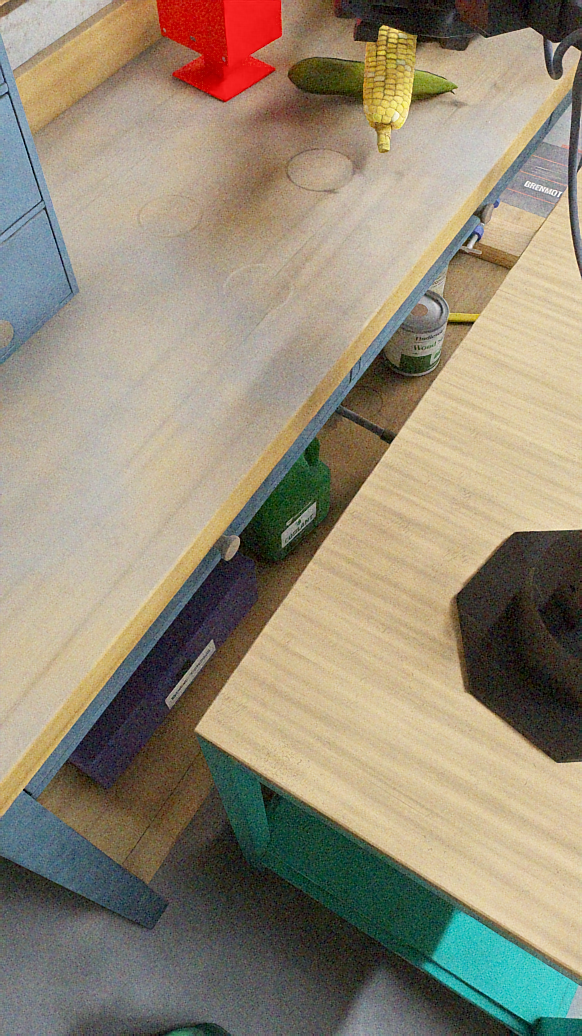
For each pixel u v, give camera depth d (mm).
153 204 768
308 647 681
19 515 588
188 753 1143
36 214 621
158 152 810
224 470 607
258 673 670
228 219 755
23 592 556
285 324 684
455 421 804
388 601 703
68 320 690
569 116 2257
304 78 823
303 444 777
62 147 816
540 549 718
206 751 687
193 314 692
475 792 618
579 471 772
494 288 1620
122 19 856
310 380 652
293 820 1141
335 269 719
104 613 547
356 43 912
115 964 1181
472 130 825
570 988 1042
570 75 892
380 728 645
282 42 915
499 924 572
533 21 478
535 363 843
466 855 595
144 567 565
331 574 717
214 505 591
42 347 674
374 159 801
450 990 1160
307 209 762
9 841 601
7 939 1199
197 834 1275
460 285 1625
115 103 855
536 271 915
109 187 782
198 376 655
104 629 541
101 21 833
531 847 597
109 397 645
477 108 845
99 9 846
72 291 698
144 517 586
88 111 848
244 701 658
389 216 756
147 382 653
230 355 667
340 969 1175
